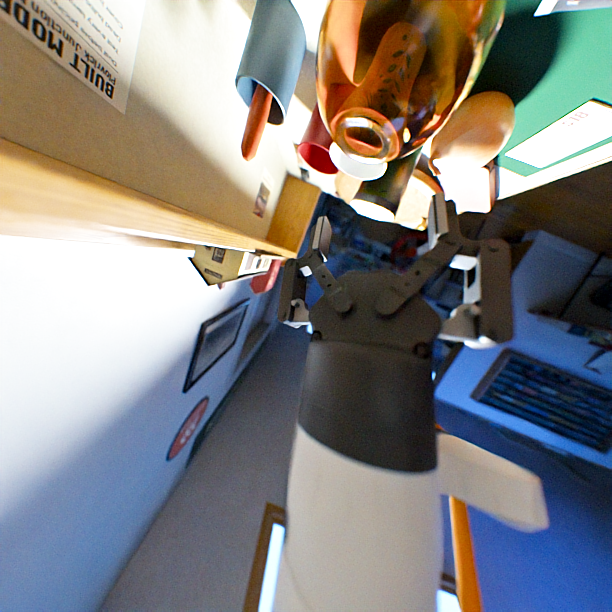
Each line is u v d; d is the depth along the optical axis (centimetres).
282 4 19.3
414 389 7.6
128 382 34.9
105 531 48.1
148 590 71.9
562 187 120.6
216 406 114.1
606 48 14.3
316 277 13.2
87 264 21.3
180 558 81.1
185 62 20.4
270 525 100.7
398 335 10.0
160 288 33.3
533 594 118.2
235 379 139.3
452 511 9.9
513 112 18.3
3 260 15.6
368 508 6.3
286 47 20.7
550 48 15.4
